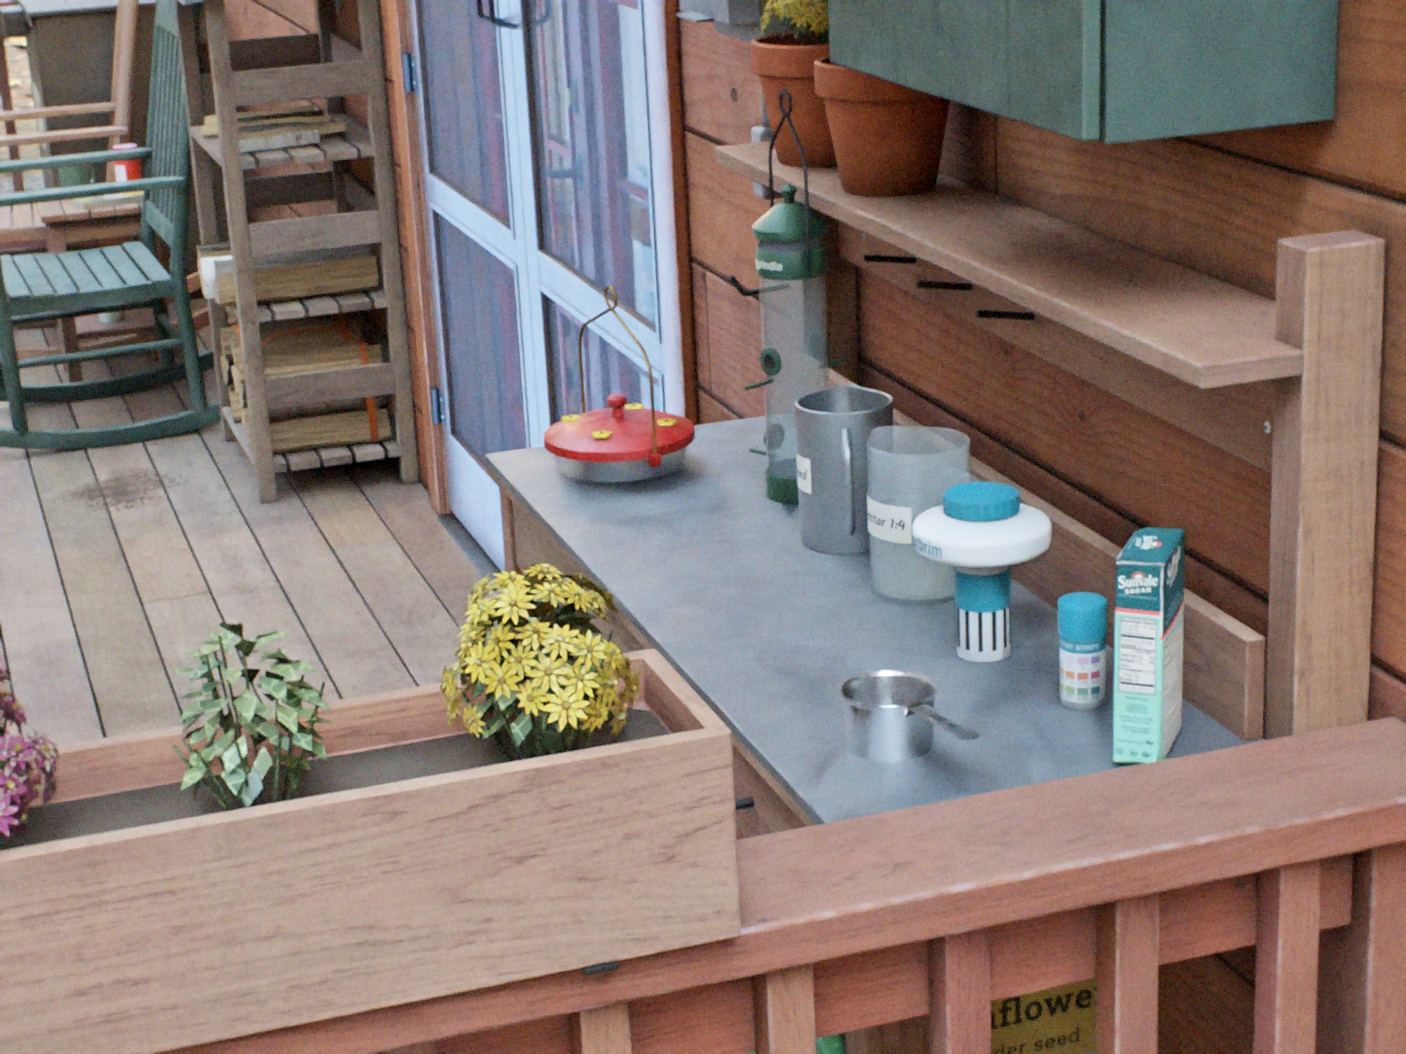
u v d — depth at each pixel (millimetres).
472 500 5397
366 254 5866
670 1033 1767
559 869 1627
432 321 5526
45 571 5426
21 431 6269
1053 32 1922
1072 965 1861
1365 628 2011
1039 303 2152
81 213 6748
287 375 5766
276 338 6110
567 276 4325
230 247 6109
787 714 2163
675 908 1663
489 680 1606
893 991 1817
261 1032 1609
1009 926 1833
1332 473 1959
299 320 6219
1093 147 2366
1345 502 1971
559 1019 1735
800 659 2285
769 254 2649
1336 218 1983
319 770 1698
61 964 1536
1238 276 2142
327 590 5220
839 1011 1807
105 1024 1557
